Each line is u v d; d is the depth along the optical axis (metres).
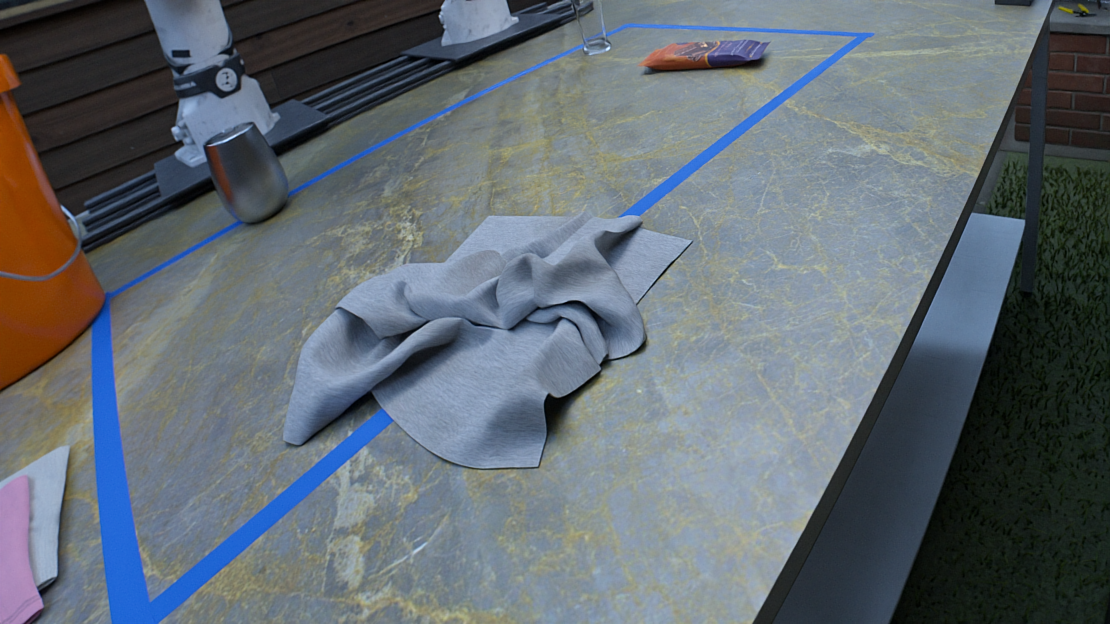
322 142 0.647
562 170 0.551
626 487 0.235
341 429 0.233
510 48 1.035
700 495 0.234
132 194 0.448
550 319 0.332
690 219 0.463
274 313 0.315
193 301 0.308
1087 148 2.097
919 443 0.810
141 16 0.941
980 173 0.515
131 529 0.135
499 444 0.242
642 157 0.571
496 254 0.394
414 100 0.790
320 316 0.321
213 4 0.536
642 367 0.312
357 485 0.203
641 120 0.660
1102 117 2.029
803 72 0.776
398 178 0.540
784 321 0.351
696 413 0.282
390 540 0.180
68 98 0.788
